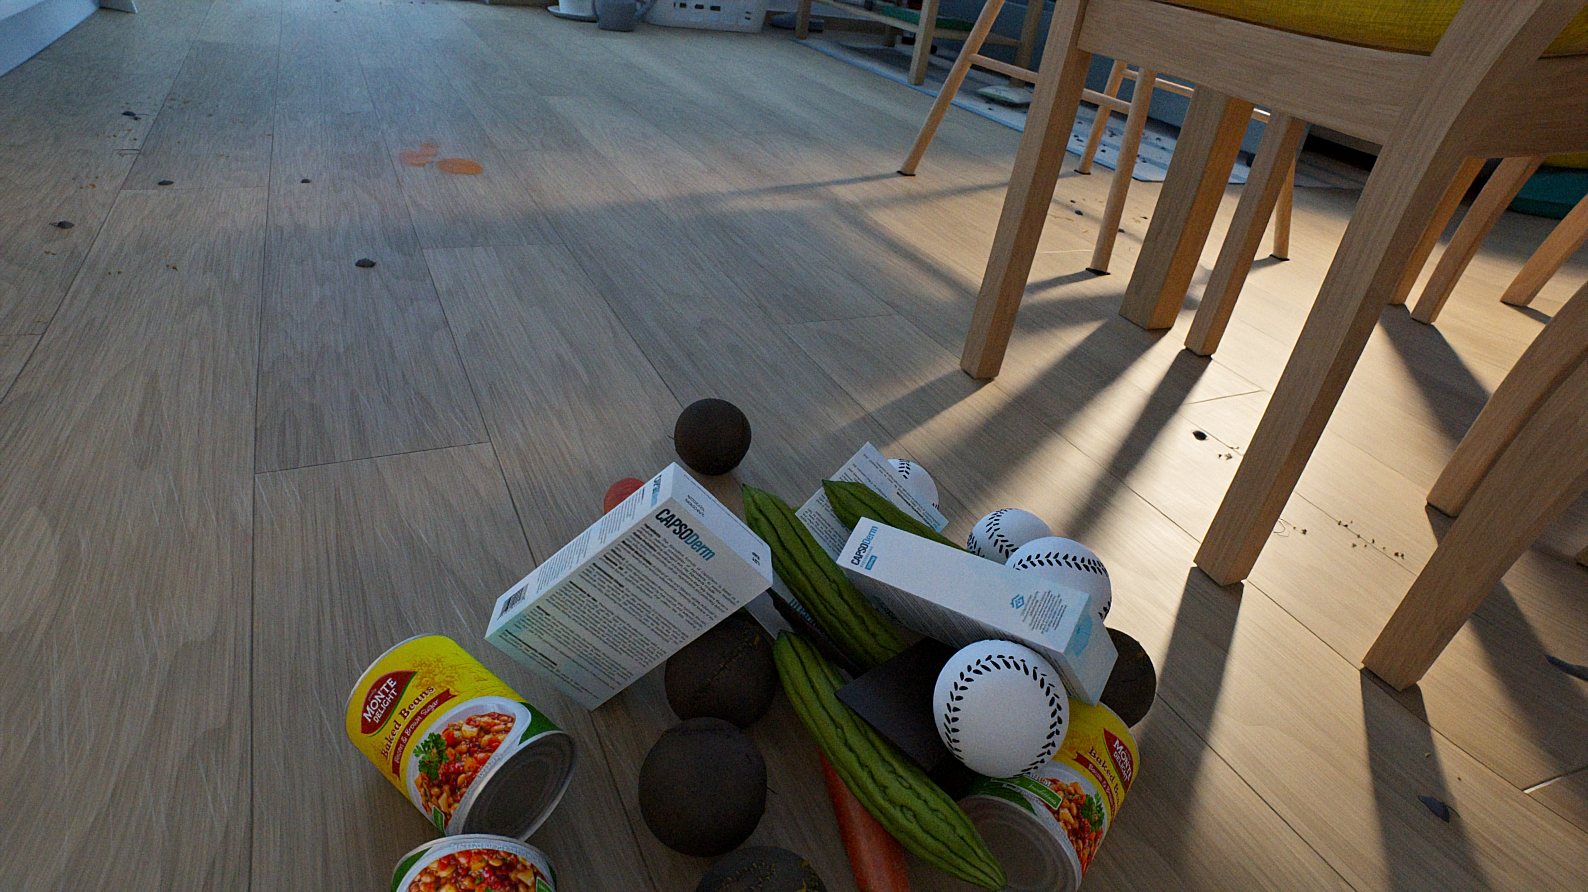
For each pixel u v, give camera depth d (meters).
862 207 1.569
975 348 1.003
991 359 1.004
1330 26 0.624
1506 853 0.536
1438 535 0.854
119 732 0.472
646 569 0.478
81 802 0.440
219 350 0.840
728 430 0.732
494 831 0.431
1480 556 0.580
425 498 0.689
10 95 1.446
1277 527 0.825
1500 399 0.831
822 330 1.077
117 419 0.720
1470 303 1.626
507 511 0.689
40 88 1.516
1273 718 0.605
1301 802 0.542
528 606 0.487
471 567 0.629
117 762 0.458
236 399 0.771
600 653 0.509
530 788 0.444
